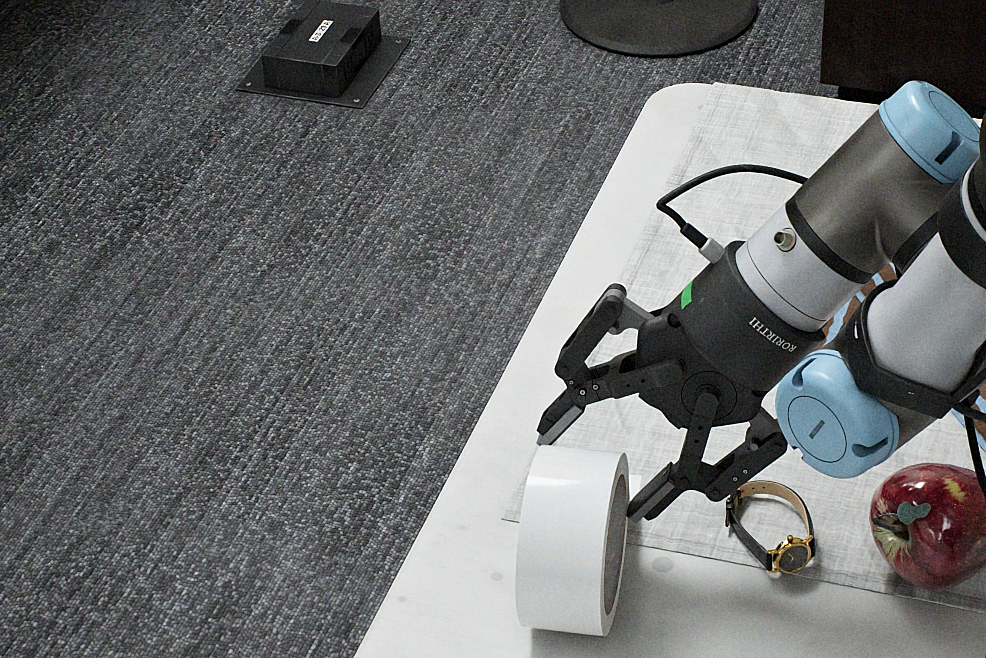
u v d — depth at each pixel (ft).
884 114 3.740
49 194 9.730
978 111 9.731
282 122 10.121
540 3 10.896
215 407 8.499
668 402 4.059
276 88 10.337
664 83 10.247
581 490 3.952
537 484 3.969
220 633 7.530
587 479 3.968
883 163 3.723
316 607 7.609
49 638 7.547
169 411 8.492
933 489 4.054
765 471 4.473
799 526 4.340
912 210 3.710
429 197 9.582
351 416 8.420
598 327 4.015
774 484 4.380
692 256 5.073
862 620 4.133
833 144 5.420
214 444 8.324
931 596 4.170
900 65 9.532
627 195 5.288
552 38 10.619
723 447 4.537
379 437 8.315
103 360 8.765
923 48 9.444
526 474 4.497
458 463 4.545
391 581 7.695
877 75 9.600
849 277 3.828
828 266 3.810
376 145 9.932
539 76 10.345
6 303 9.097
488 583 4.255
